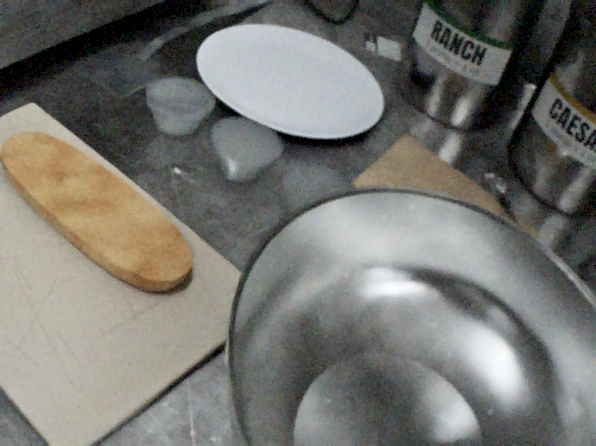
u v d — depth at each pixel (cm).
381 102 63.9
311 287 45.0
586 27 45.3
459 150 62.2
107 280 48.8
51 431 40.8
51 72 68.1
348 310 45.7
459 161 61.0
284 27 73.0
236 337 37.7
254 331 41.9
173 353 44.7
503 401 40.6
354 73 68.4
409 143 61.8
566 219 55.9
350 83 67.6
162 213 53.3
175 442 41.6
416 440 40.5
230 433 42.0
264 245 38.6
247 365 41.1
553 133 53.1
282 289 43.4
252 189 57.1
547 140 54.2
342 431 41.3
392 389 43.3
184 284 48.6
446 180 58.3
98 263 49.3
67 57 70.1
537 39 64.5
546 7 61.3
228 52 70.2
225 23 76.3
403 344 45.3
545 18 62.1
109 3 68.5
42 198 51.7
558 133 52.5
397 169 59.0
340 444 40.7
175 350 44.9
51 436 40.6
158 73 68.2
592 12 45.7
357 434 41.1
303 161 59.8
